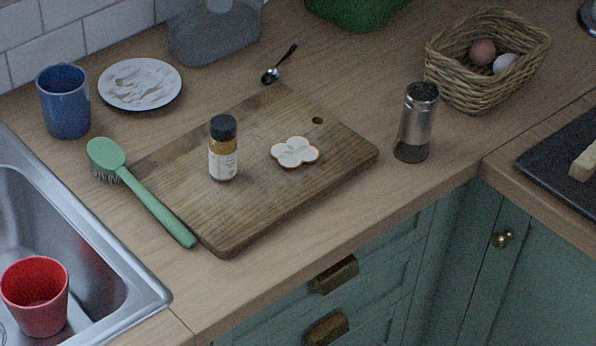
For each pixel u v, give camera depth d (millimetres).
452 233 1710
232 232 1358
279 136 1487
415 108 1396
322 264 1374
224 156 1375
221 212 1383
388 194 1435
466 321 1811
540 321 1649
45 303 1398
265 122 1508
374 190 1441
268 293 1325
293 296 1486
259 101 1541
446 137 1517
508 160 1483
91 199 1428
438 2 1753
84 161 1481
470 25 1594
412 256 1662
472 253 1693
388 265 1622
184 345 1268
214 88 1593
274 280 1328
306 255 1357
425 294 1815
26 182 1467
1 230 1565
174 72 1593
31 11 1511
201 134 1490
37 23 1534
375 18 1671
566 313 1586
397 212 1422
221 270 1339
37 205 1475
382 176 1460
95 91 1588
